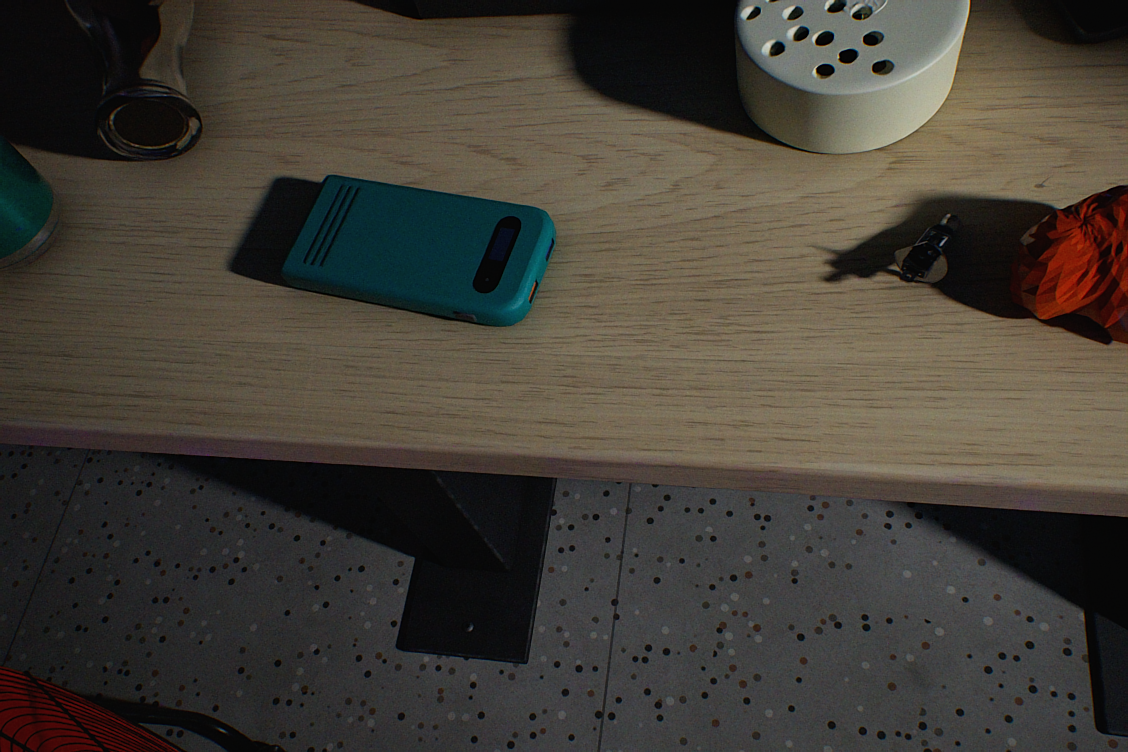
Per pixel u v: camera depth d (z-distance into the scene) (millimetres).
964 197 495
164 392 531
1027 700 1254
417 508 1227
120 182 609
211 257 569
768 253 501
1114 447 426
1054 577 1314
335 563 1513
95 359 550
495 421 486
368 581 1489
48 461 1697
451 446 486
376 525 1529
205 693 1457
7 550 1631
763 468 453
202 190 594
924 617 1320
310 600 1493
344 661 1440
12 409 544
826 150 518
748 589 1378
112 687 1489
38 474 1688
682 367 481
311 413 508
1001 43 533
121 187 607
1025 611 1302
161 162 610
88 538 1613
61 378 548
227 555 1553
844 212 504
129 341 551
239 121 614
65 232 598
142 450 550
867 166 514
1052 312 448
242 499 1594
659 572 1412
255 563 1538
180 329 549
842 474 445
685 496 1457
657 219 524
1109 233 435
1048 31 531
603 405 479
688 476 472
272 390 519
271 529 1560
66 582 1584
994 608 1310
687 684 1336
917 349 462
